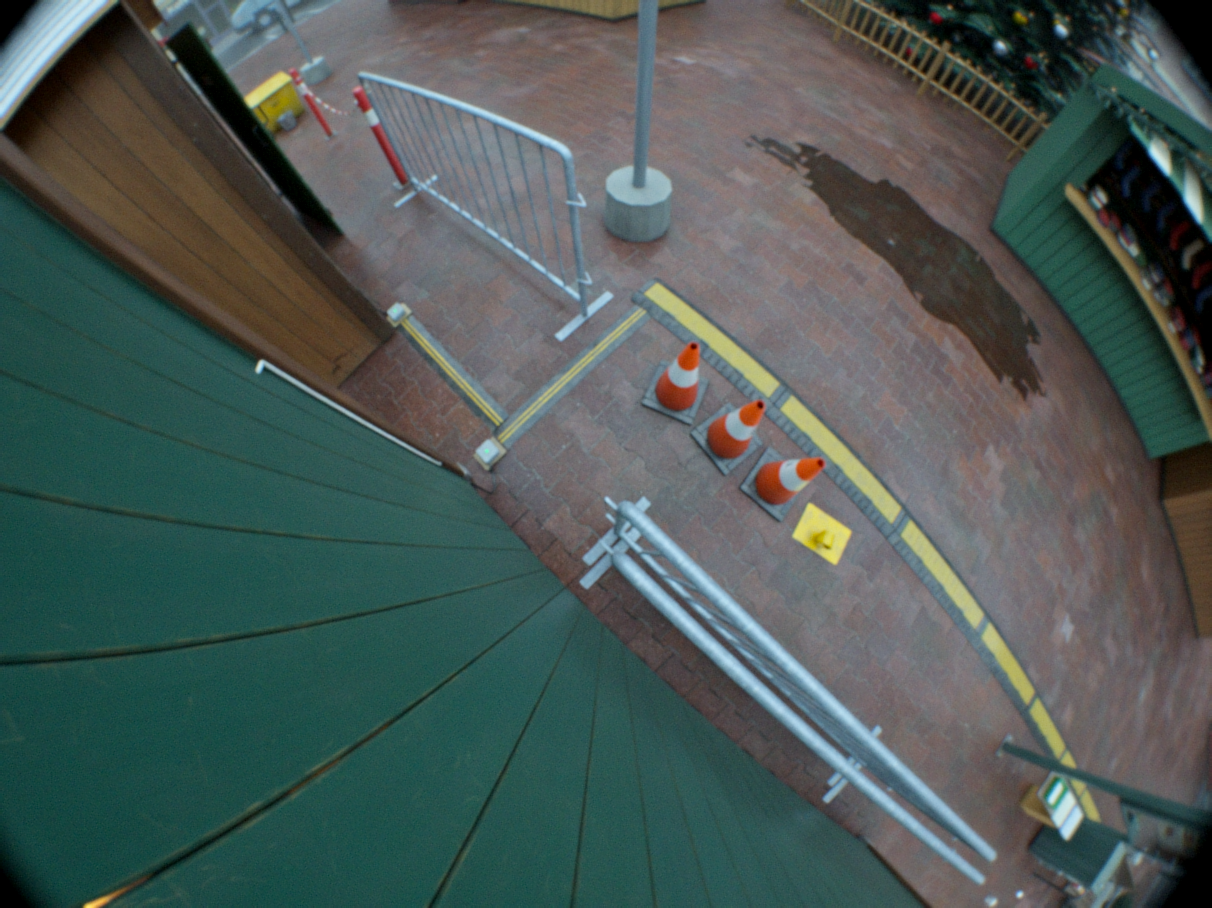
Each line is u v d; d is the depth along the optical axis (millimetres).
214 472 323
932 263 2240
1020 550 1737
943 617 1701
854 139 2595
